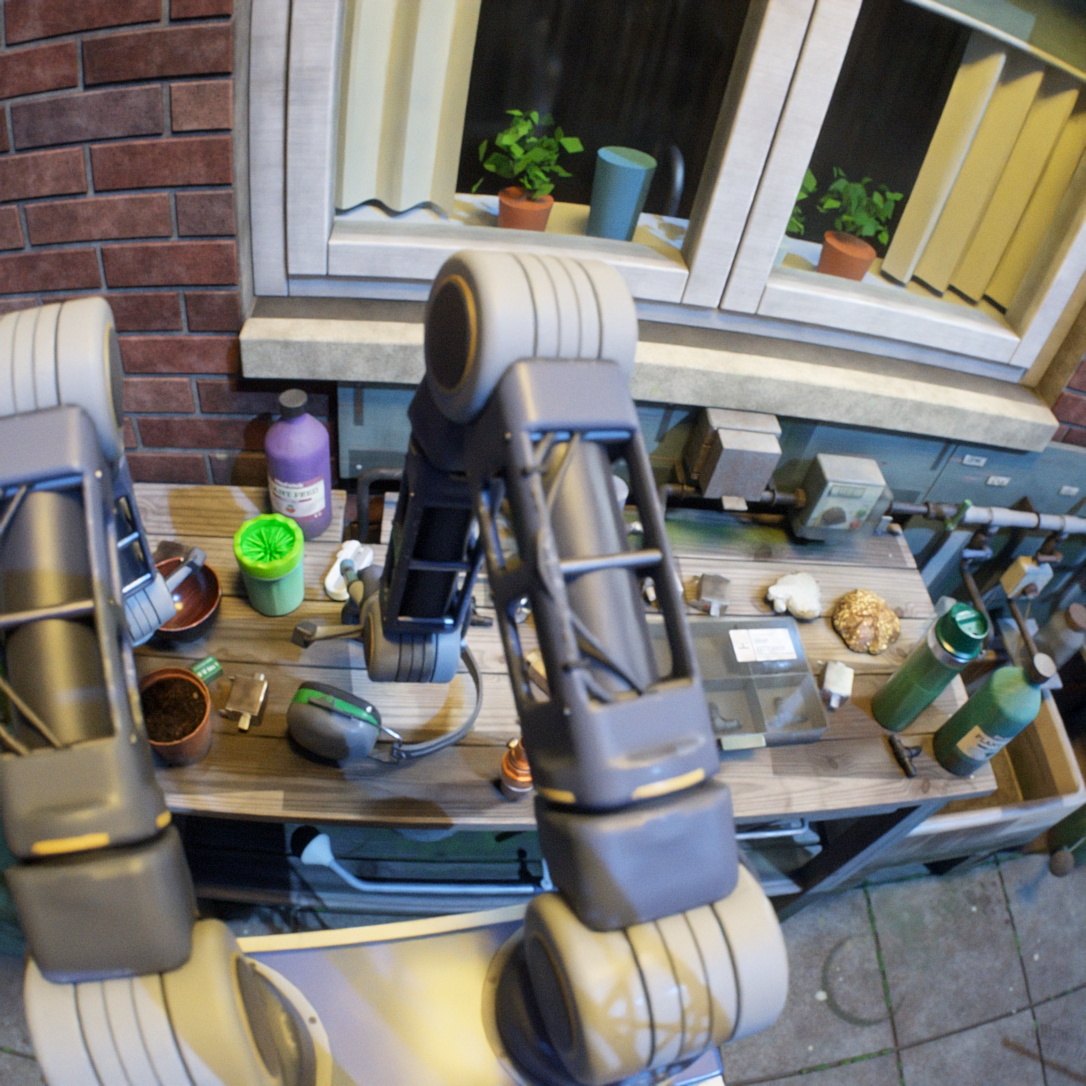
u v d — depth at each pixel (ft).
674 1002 1.134
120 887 0.989
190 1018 0.964
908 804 3.427
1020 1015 5.202
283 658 3.361
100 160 2.546
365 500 3.854
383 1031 1.572
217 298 3.160
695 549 4.173
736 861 1.248
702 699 1.305
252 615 3.471
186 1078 0.924
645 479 1.384
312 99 2.669
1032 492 4.464
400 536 1.946
